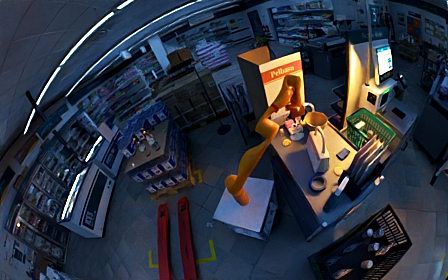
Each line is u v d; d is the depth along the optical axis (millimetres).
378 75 727
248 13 8052
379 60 667
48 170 2317
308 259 885
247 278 1056
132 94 5790
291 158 987
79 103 4744
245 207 1049
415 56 1645
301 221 1193
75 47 1420
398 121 687
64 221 1364
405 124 627
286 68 1058
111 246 1722
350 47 768
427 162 679
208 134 3022
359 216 1007
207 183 2159
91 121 5066
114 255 1574
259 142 2370
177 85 2811
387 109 818
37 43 624
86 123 4834
